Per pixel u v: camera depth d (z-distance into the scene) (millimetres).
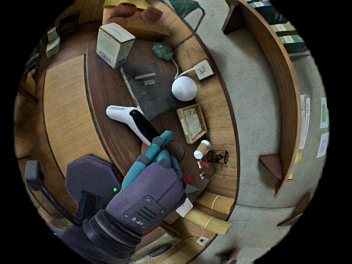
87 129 641
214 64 351
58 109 414
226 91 373
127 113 164
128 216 53
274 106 216
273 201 214
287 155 129
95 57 200
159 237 250
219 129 483
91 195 378
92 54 189
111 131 245
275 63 108
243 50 218
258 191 344
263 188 311
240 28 154
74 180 332
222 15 157
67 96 485
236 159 452
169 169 97
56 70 304
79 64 528
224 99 399
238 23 127
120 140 260
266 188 291
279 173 155
